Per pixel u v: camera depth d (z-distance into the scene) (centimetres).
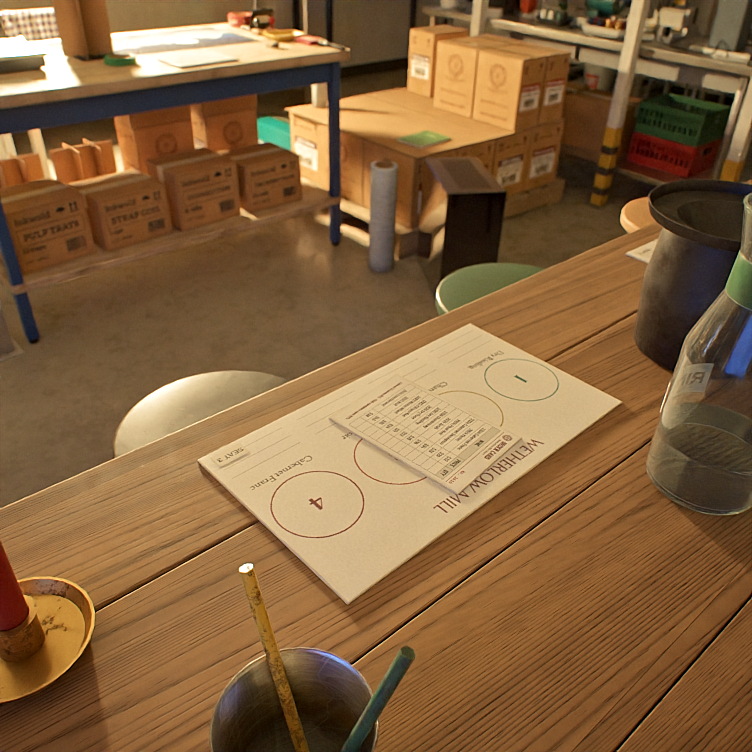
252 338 265.1
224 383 114.8
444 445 63.4
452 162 290.4
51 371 243.9
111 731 41.8
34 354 252.2
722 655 47.1
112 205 260.9
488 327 81.5
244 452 62.1
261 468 60.5
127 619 48.1
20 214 240.7
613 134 363.4
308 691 37.8
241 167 293.7
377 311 284.6
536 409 68.5
